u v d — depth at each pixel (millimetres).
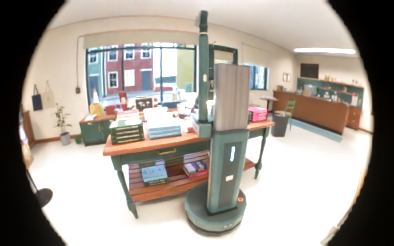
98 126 2343
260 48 4257
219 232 868
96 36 2293
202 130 744
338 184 1159
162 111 1523
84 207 1008
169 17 2902
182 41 3200
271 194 1330
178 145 1038
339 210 796
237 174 845
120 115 1328
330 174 1401
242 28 3562
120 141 882
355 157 1596
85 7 1551
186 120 1326
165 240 869
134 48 2882
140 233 900
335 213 789
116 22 2419
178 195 1410
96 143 2441
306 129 3339
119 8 2039
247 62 4211
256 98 4792
